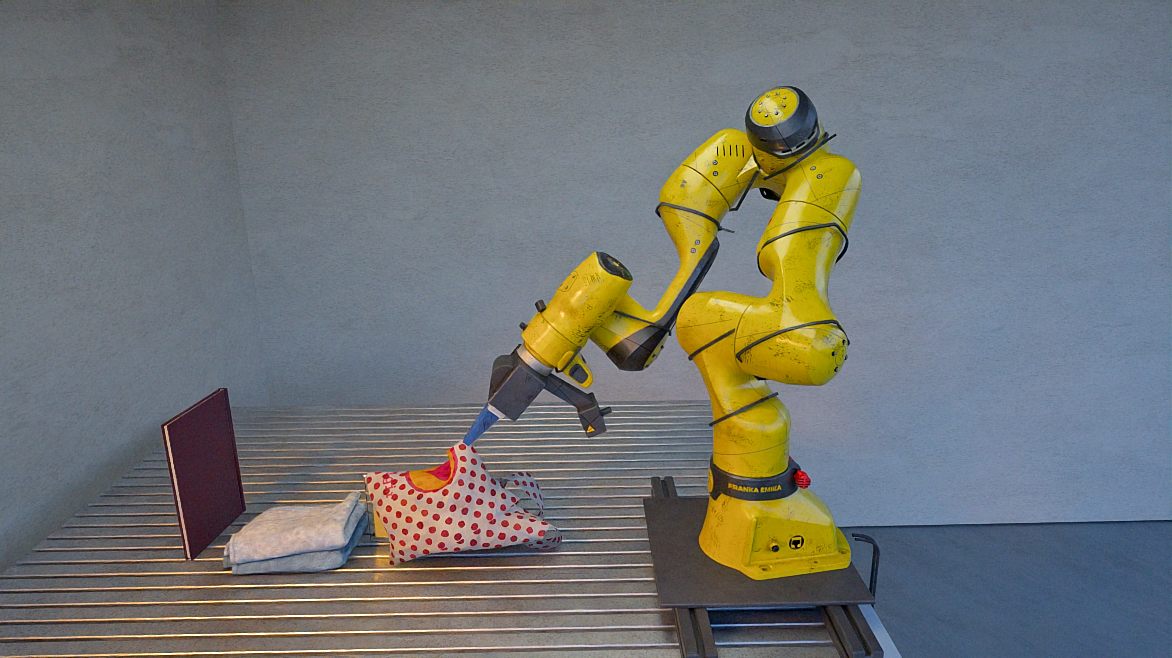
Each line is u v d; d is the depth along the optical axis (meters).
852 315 2.521
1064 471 2.704
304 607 1.108
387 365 2.533
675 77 2.296
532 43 2.259
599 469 1.525
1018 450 2.676
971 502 2.730
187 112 2.039
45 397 1.478
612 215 2.409
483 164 2.355
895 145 2.368
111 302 1.693
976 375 2.592
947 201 2.421
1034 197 2.424
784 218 1.085
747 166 1.207
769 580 1.083
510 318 2.497
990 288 2.506
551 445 1.632
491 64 2.273
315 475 1.508
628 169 2.370
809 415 2.620
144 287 1.823
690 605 1.034
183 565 1.214
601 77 2.291
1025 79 2.321
